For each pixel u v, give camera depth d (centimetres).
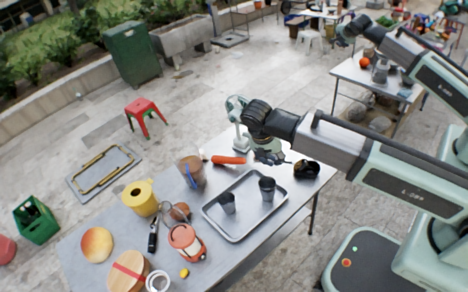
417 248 46.5
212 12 399.4
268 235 89.1
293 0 446.5
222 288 116.5
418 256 45.2
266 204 98.6
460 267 39.6
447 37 234.1
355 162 43.7
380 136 41.2
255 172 109.9
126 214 103.7
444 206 37.7
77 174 229.4
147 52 321.6
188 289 78.0
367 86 150.3
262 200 100.3
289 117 50.3
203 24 361.0
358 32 72.7
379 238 125.6
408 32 60.6
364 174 44.5
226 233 91.5
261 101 53.7
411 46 62.0
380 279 109.6
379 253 119.6
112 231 98.1
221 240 90.1
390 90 142.4
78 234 98.4
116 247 92.4
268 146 63.2
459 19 300.8
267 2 414.9
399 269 47.8
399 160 41.0
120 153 242.9
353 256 121.4
